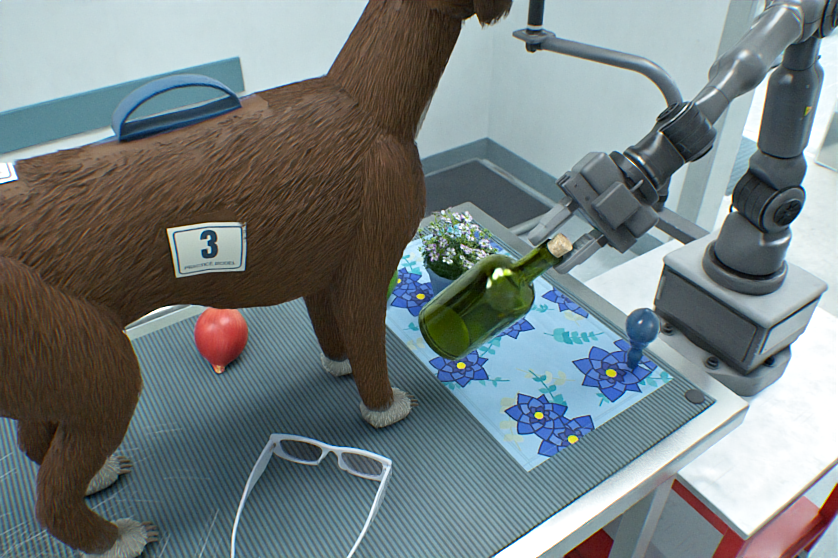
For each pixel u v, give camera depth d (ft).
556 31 8.116
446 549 2.261
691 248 3.735
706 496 3.133
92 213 1.618
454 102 9.355
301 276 2.021
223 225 1.784
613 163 2.190
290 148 1.828
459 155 9.916
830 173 9.946
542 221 2.322
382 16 1.909
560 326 3.139
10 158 6.443
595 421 2.691
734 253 3.391
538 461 2.541
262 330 3.129
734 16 6.120
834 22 2.541
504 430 2.659
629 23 7.174
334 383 2.865
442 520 2.348
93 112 6.623
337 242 2.020
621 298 4.288
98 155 1.664
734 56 2.283
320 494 2.433
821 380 3.710
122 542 2.166
